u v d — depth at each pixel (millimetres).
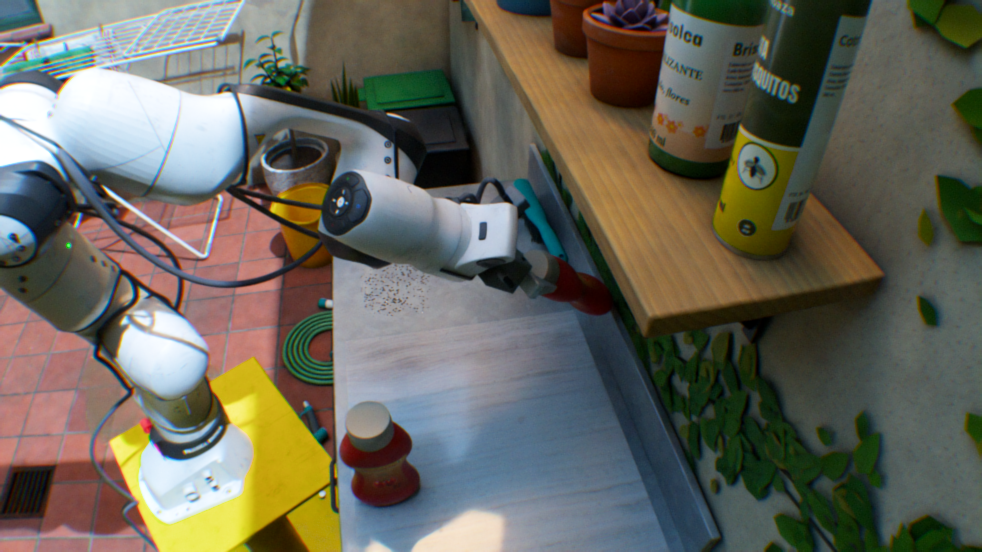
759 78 305
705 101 389
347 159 667
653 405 770
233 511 877
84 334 662
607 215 398
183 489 841
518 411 868
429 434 836
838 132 391
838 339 420
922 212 320
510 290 726
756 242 357
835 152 398
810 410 462
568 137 477
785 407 499
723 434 620
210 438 839
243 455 929
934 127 299
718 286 347
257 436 989
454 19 2282
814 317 448
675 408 733
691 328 343
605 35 472
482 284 1073
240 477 911
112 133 439
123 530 1455
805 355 465
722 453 625
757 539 555
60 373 1872
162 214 2605
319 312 2144
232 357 1973
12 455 1591
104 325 662
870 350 383
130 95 449
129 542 1429
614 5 520
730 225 364
